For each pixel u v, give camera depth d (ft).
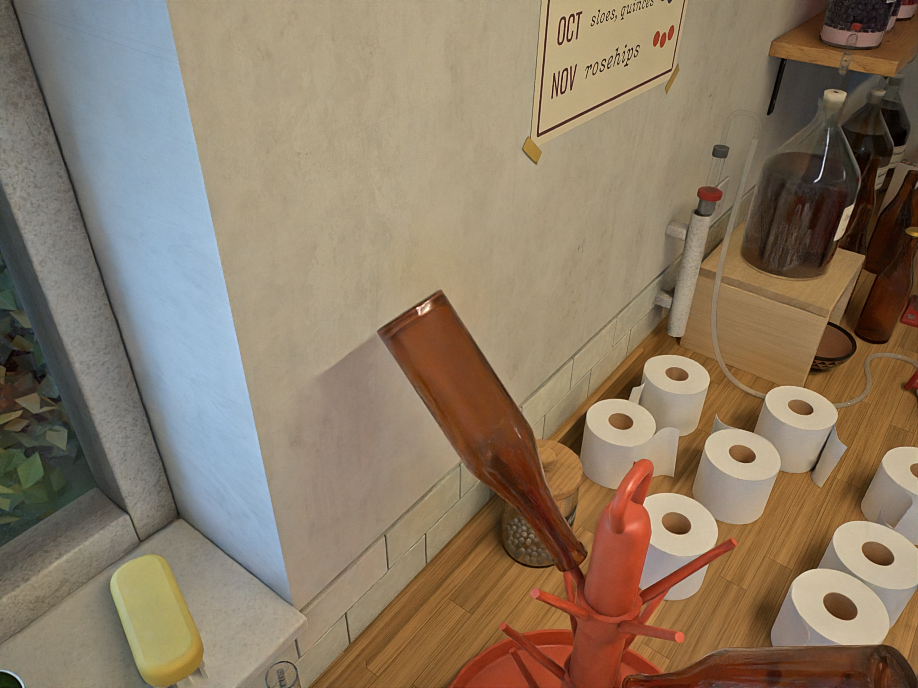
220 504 2.593
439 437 3.047
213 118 1.618
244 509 2.470
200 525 2.844
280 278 1.966
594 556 1.994
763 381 4.741
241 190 1.753
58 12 1.703
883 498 3.689
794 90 5.655
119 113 1.748
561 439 4.076
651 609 2.376
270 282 1.942
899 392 4.664
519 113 2.617
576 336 3.876
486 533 3.687
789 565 3.586
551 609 3.377
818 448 3.996
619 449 3.803
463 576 3.517
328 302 2.161
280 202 1.866
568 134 2.971
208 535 2.841
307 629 2.715
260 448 2.159
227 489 2.481
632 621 2.074
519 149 2.708
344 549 2.764
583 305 3.793
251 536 2.551
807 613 3.002
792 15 4.871
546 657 2.327
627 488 1.788
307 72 1.781
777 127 5.657
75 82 1.809
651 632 1.860
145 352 2.356
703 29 3.712
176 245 1.884
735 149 4.962
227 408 2.167
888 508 3.662
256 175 1.772
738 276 4.566
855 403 4.573
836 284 4.499
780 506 3.890
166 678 2.244
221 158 1.674
